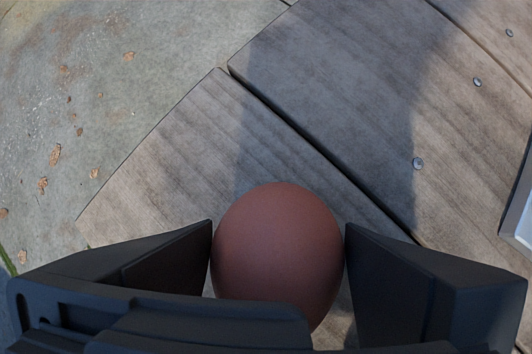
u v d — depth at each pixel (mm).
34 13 1181
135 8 1114
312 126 160
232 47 1047
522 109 153
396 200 151
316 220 103
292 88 164
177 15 1089
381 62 163
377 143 156
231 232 103
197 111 165
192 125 164
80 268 51
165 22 1088
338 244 106
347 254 115
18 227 1005
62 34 1132
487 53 165
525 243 126
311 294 95
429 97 158
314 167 157
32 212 1009
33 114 1076
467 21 165
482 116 155
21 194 1025
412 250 73
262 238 96
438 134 155
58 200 1007
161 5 1105
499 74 158
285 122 164
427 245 149
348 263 113
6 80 1126
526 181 138
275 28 170
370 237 92
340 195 154
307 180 156
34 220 1003
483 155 151
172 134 164
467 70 159
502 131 152
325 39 167
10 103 1101
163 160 162
